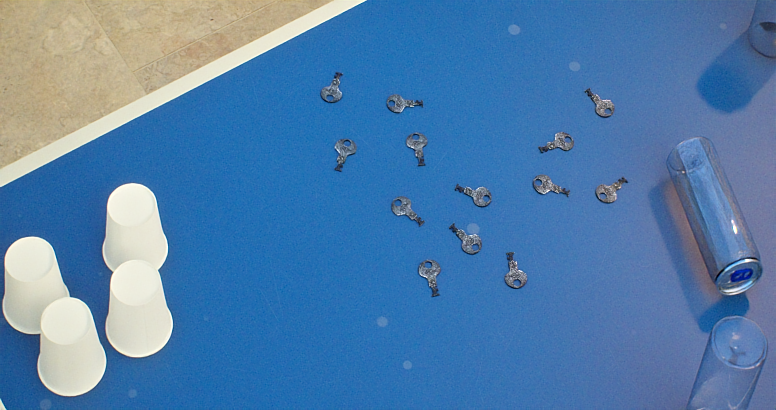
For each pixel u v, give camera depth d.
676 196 1.979
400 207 1.942
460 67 2.064
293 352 1.829
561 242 1.932
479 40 2.090
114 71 3.032
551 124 2.025
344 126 2.002
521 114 2.030
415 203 1.948
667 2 2.146
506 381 1.827
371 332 1.850
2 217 1.899
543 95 2.049
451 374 1.827
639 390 1.832
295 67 2.046
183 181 1.943
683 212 1.967
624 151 2.010
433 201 1.951
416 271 1.897
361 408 1.797
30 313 1.802
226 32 3.100
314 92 2.027
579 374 1.838
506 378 1.829
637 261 1.925
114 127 1.978
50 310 1.759
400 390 1.812
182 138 1.976
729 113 2.053
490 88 2.049
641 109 2.047
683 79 2.078
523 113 2.031
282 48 2.061
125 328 1.789
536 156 1.997
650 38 2.111
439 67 2.062
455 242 1.922
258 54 2.053
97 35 3.075
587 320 1.877
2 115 2.962
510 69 2.068
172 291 1.861
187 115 1.995
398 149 1.989
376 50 2.070
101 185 1.932
